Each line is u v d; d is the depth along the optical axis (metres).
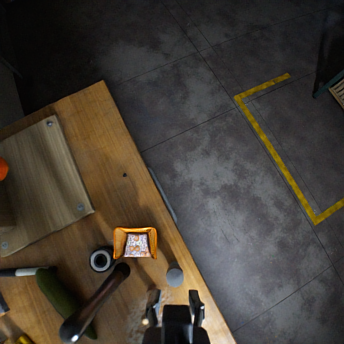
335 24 1.688
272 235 1.228
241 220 1.249
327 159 1.355
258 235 1.228
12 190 0.367
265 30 1.634
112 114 0.427
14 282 0.343
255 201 1.279
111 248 0.356
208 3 1.702
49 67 1.514
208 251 1.203
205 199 1.278
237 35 1.611
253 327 1.099
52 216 0.357
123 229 0.322
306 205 1.274
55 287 0.312
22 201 0.363
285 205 1.274
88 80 1.483
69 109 0.430
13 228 0.350
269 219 1.252
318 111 1.447
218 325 0.333
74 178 0.375
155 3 1.693
